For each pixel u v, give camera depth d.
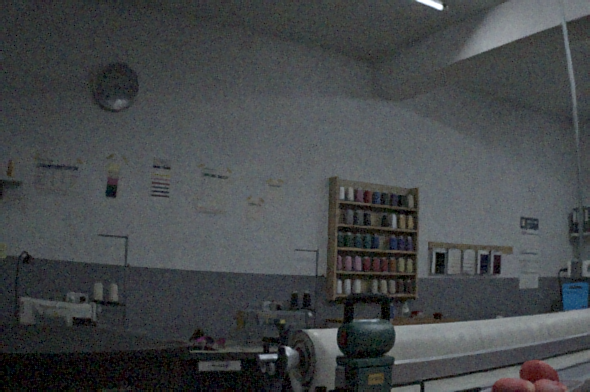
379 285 4.357
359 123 4.431
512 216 5.245
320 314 4.081
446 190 4.822
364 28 3.943
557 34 3.085
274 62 4.113
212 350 3.084
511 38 3.282
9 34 3.161
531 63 4.311
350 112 4.400
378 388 1.003
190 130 3.741
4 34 3.143
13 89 3.160
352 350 0.998
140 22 3.628
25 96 3.198
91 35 3.449
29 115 3.205
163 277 3.544
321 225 4.163
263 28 4.008
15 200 3.116
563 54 4.038
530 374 0.824
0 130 3.100
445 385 1.462
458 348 1.548
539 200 5.501
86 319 2.840
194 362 3.036
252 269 3.858
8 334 1.763
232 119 3.901
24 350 1.494
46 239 3.193
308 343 1.354
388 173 4.520
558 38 3.139
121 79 3.512
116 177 3.454
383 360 1.015
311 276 4.077
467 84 4.965
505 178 5.246
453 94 5.003
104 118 3.454
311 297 4.059
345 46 4.292
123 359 1.814
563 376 1.263
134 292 3.437
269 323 3.401
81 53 3.407
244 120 3.946
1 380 1.404
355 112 4.424
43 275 3.157
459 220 4.866
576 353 1.897
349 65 4.447
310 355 1.349
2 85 3.123
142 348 1.869
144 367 1.889
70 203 3.294
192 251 3.661
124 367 1.813
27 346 1.577
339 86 4.376
